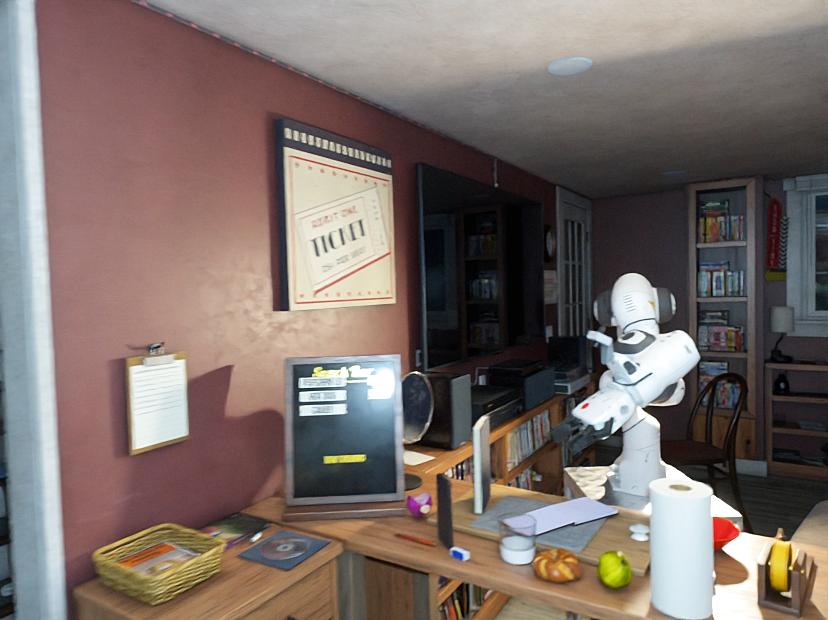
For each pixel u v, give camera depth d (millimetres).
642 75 2010
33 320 1181
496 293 3081
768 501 3648
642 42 1731
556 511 1506
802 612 1078
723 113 2502
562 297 4254
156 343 1435
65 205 1249
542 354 3923
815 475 4005
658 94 2221
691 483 1131
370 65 1852
